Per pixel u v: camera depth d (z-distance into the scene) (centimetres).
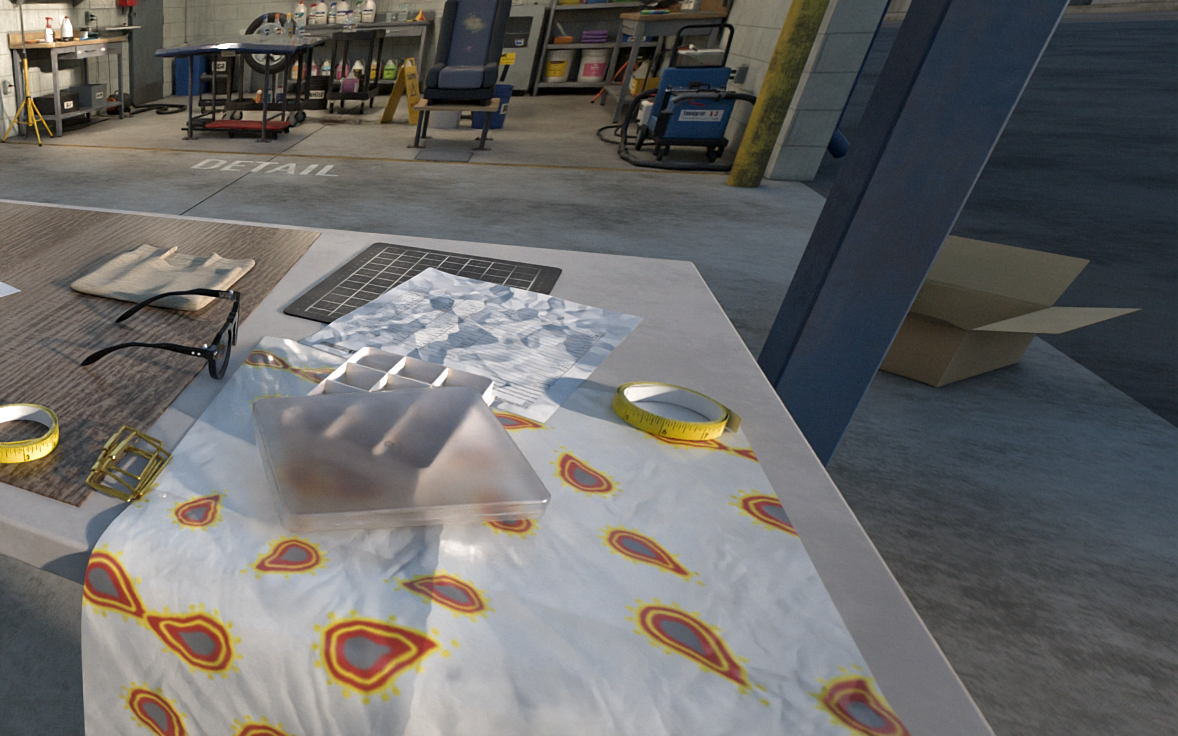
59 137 708.5
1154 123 508.8
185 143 638.1
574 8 784.5
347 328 68.5
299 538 41.5
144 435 51.2
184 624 38.4
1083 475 156.3
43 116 713.2
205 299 75.4
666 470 45.8
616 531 40.8
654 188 409.0
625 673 31.7
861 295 113.2
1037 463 161.0
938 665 31.8
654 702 30.4
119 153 605.5
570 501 43.5
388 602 36.3
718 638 33.7
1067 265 195.1
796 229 326.6
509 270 81.3
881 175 106.5
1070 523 142.8
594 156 500.3
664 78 495.2
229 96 714.8
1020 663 114.2
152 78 973.6
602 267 81.4
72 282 81.5
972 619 122.6
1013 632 119.7
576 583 37.3
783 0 450.2
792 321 122.0
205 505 44.8
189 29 1049.8
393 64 900.5
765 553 38.6
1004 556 135.6
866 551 38.5
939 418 179.6
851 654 32.5
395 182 455.3
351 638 34.8
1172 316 225.5
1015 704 107.8
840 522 40.7
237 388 58.8
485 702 31.7
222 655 37.5
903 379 198.2
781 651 32.8
